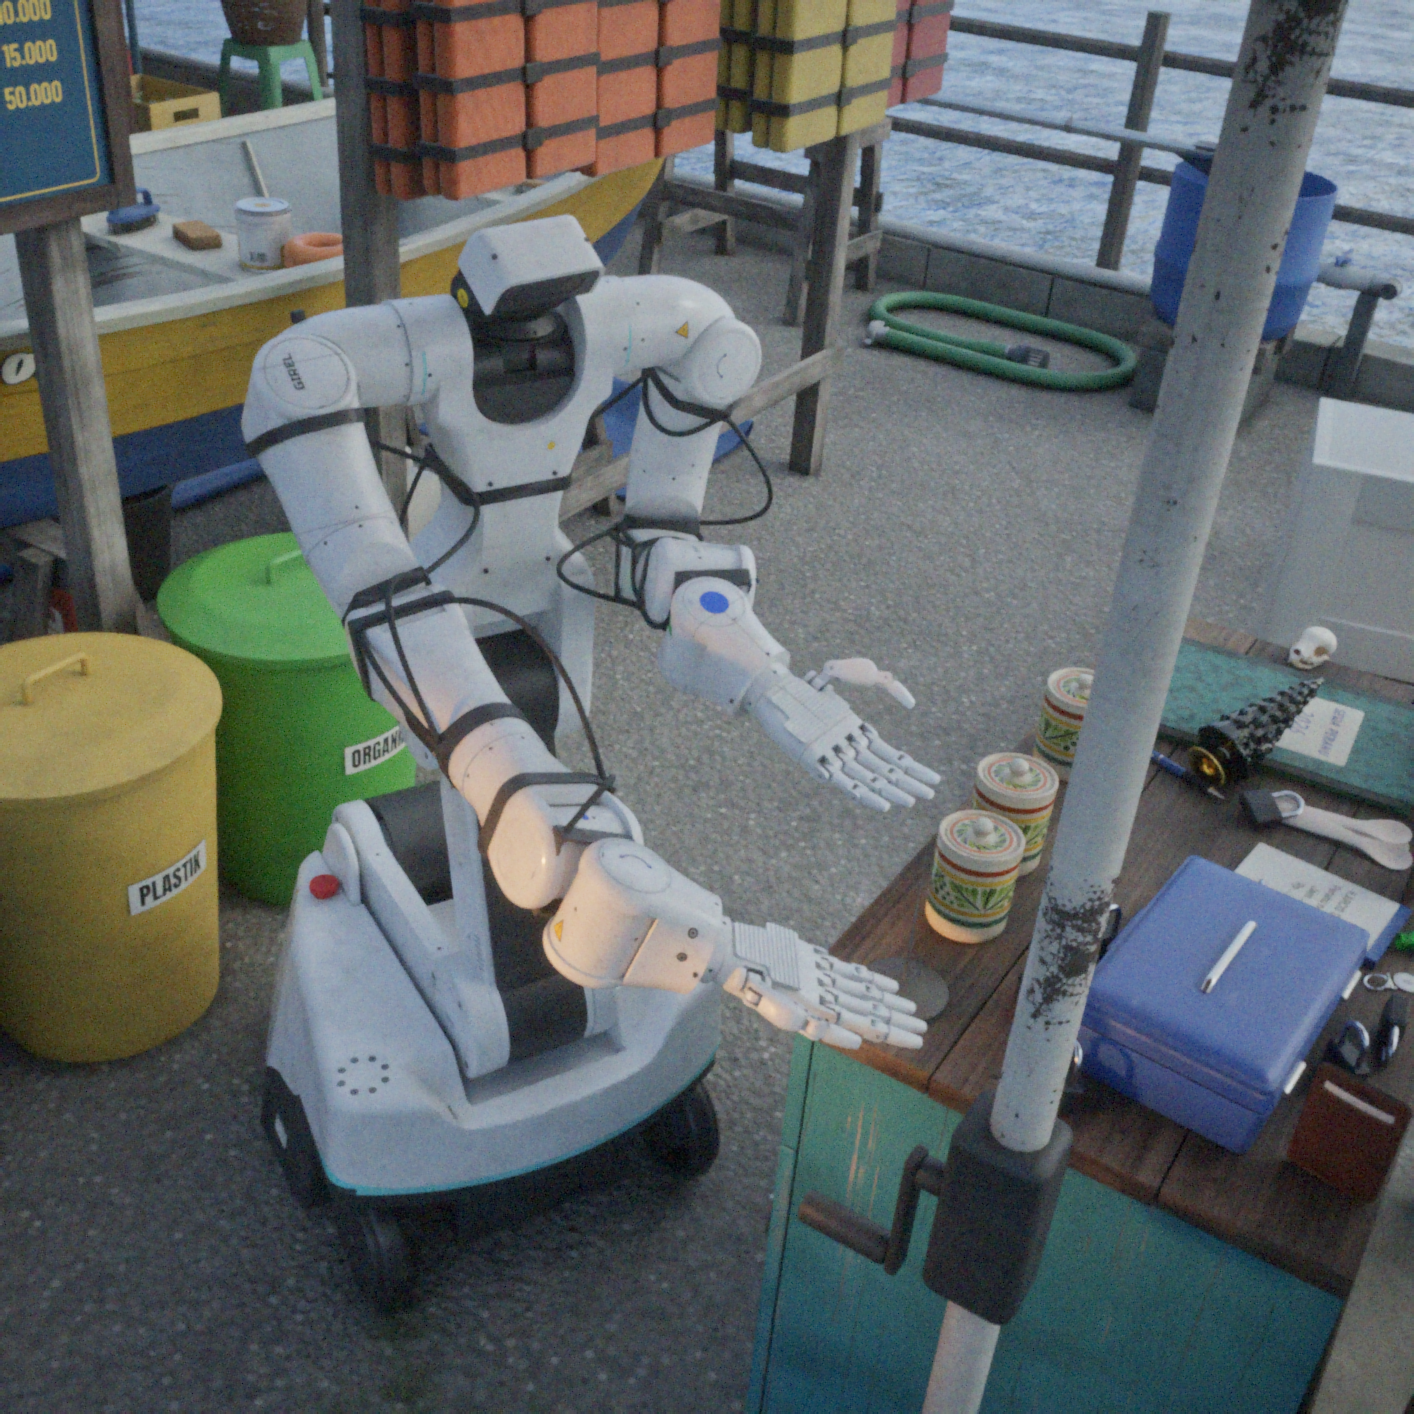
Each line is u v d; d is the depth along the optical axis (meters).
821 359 4.203
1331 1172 1.203
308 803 2.602
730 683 1.473
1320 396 5.277
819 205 4.072
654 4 2.863
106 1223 2.161
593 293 1.609
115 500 2.535
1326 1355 1.957
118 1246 2.131
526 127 2.543
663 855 2.935
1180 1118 1.248
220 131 3.637
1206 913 1.350
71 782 2.103
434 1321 2.066
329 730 2.528
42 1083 2.365
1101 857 0.841
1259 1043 1.219
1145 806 1.626
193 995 2.460
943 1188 0.998
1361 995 1.400
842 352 4.296
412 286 3.110
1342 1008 1.384
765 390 3.995
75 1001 2.325
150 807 2.194
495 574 1.721
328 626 2.463
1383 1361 1.949
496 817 1.244
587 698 1.871
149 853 2.234
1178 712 1.752
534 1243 2.181
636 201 4.031
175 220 3.380
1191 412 0.710
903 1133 1.342
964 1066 1.293
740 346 1.699
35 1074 2.379
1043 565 4.065
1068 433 4.845
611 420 4.665
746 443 1.764
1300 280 4.728
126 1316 2.042
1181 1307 1.251
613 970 1.200
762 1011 1.170
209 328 2.724
